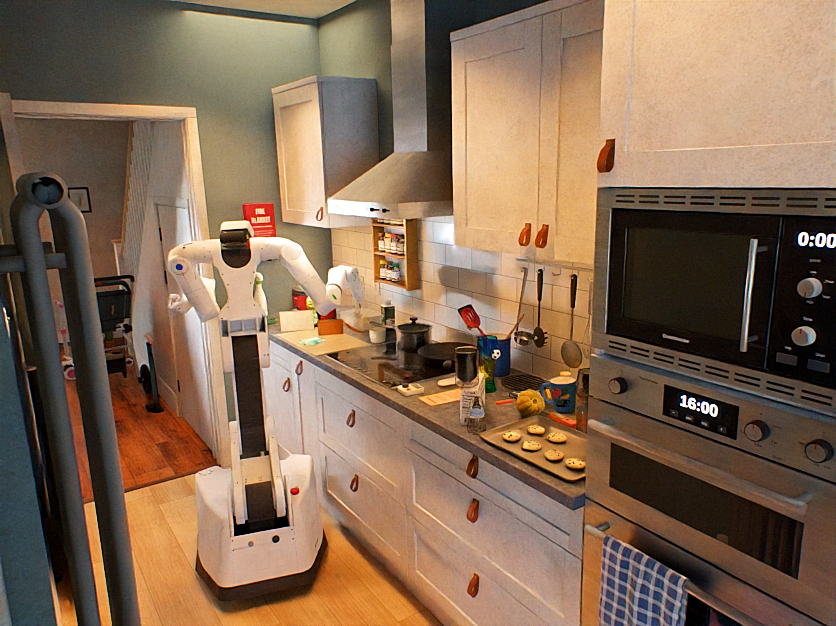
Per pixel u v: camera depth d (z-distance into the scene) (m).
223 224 2.783
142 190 4.903
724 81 1.215
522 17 1.940
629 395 1.498
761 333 1.220
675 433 1.409
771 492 1.190
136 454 4.133
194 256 2.688
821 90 1.083
